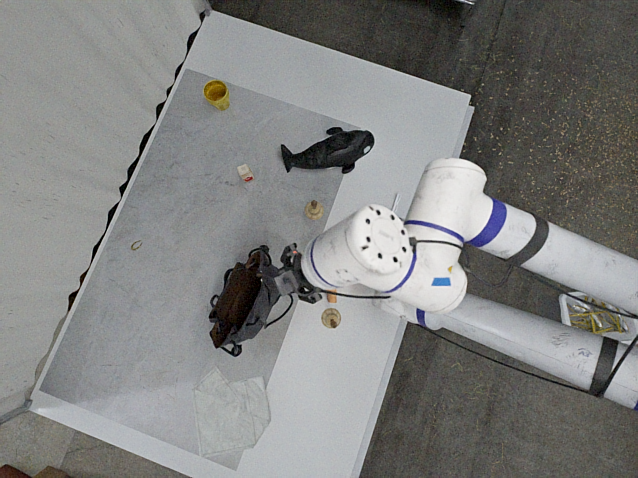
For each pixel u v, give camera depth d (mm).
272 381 1097
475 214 430
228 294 1029
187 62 1268
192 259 1155
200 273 1148
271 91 1249
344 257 374
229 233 1168
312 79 1256
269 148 1214
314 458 1062
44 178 870
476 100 2125
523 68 2156
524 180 2045
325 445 1067
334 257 392
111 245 1163
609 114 2105
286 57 1270
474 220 432
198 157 1210
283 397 1089
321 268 427
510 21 2207
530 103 2120
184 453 1066
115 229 1172
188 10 1198
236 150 1213
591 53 2170
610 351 535
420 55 2173
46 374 1101
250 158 1208
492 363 1888
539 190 2036
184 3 1165
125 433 1075
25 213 846
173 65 1239
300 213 1177
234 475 1056
